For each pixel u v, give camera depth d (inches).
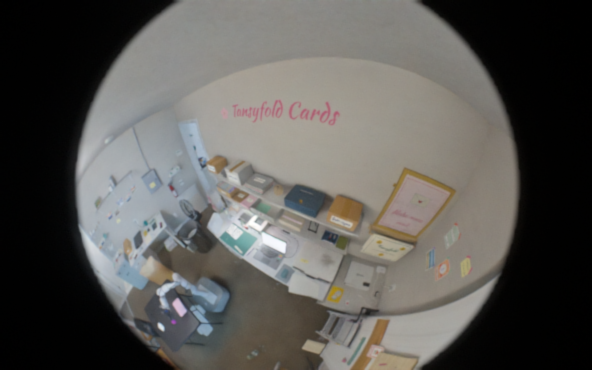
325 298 40.85
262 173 49.11
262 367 20.05
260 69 25.32
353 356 14.20
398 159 23.86
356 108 22.65
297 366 22.68
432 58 4.34
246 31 6.63
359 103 21.73
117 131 15.45
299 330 43.55
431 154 18.70
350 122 25.04
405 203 27.78
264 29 6.93
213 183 115.63
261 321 46.91
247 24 5.28
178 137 71.74
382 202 31.86
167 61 5.49
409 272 28.30
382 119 21.25
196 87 31.99
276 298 59.26
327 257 47.34
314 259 46.95
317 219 35.71
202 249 72.35
